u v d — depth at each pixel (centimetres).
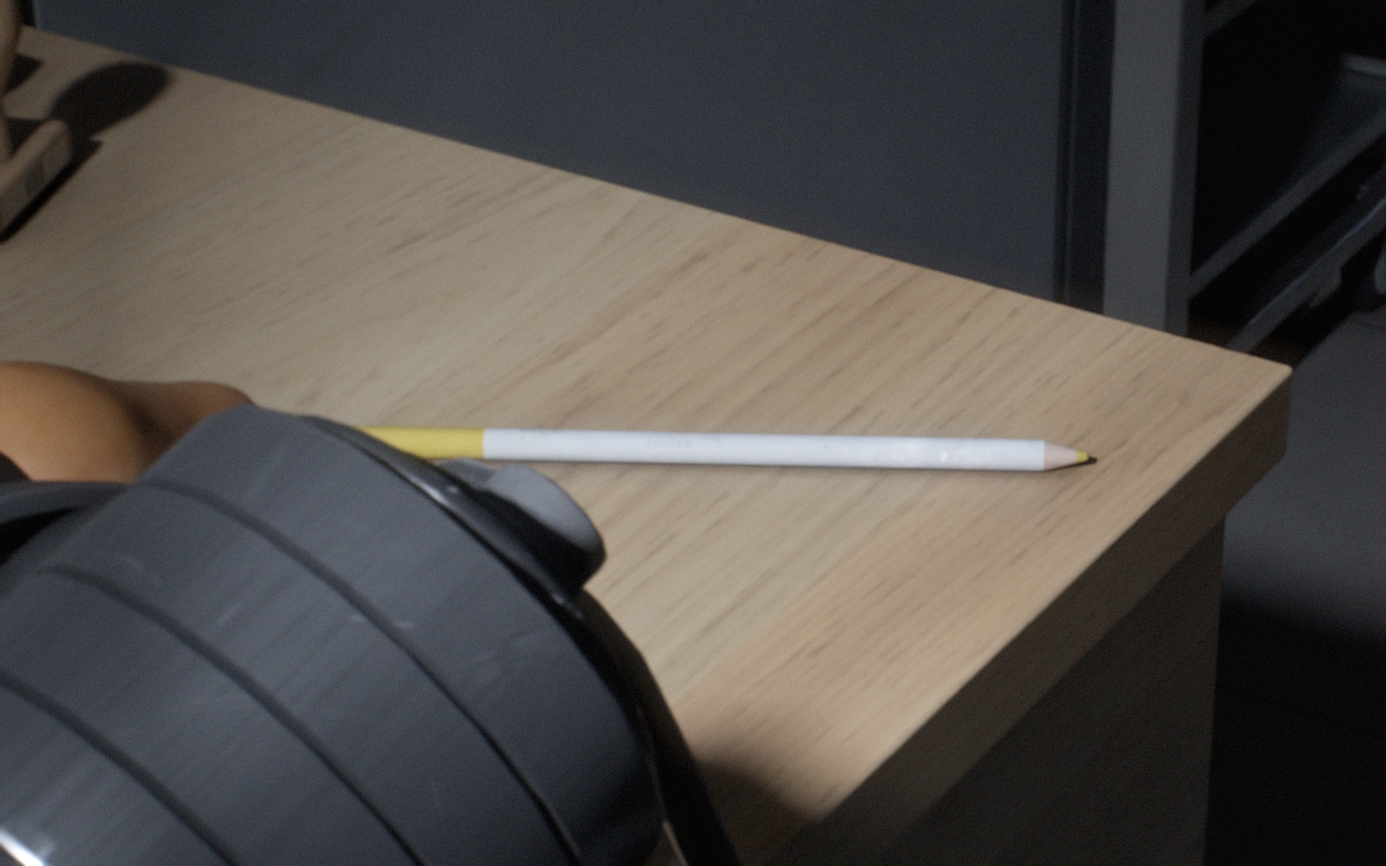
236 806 32.0
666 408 94.8
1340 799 240.0
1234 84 301.9
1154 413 95.5
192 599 33.0
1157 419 95.2
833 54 190.7
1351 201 327.7
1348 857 234.0
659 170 177.4
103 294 99.6
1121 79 226.2
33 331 97.5
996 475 92.1
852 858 80.1
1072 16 217.0
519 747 33.5
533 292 100.7
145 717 32.2
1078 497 91.2
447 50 158.1
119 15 137.6
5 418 80.1
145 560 33.5
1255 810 238.5
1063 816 95.3
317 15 149.0
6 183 102.2
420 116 157.6
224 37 143.8
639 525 89.1
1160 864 103.2
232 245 102.8
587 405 94.8
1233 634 258.6
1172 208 239.0
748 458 91.7
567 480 91.1
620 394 95.4
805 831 77.6
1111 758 97.4
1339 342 301.6
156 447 82.7
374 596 33.2
